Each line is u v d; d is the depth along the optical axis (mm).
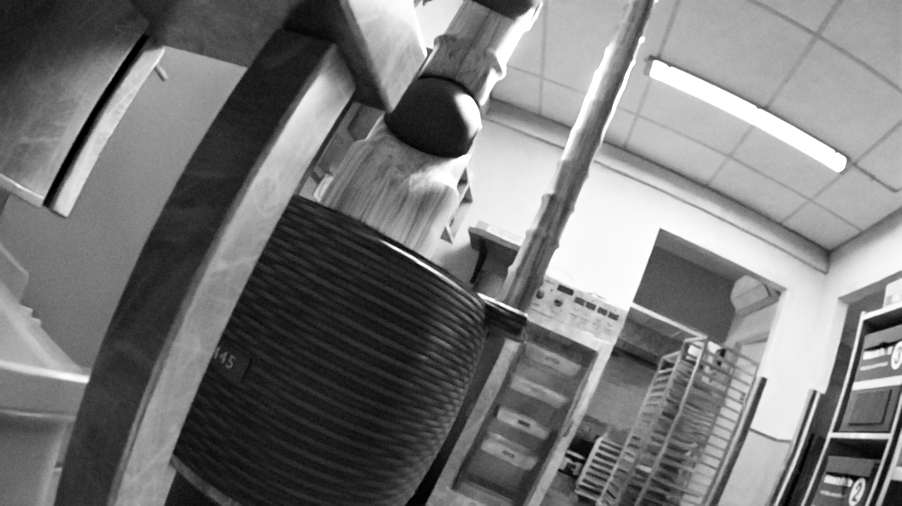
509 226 3263
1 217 692
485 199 3322
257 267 508
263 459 465
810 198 2623
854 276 2533
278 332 483
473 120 678
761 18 1719
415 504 2747
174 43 277
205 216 187
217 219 186
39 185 228
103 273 1037
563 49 2637
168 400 186
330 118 225
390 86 239
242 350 481
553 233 677
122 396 172
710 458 3890
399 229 610
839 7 1400
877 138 1853
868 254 2425
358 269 507
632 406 6623
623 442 5372
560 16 2390
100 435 169
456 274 3219
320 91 207
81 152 251
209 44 258
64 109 226
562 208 683
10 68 176
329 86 212
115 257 1062
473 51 670
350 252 511
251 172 190
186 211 189
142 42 264
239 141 194
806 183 2529
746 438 2781
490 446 2356
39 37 185
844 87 1743
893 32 1302
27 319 806
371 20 195
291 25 204
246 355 476
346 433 489
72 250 916
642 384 6682
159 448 188
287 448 469
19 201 727
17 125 196
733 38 1922
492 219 3285
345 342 491
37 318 859
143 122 990
